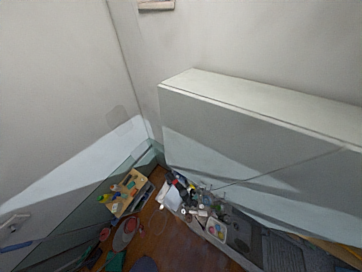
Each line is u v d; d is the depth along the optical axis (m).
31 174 0.452
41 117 0.407
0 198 0.392
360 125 0.187
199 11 0.303
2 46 0.274
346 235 0.267
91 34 0.433
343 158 0.153
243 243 1.026
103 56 0.509
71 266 1.015
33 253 0.604
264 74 0.324
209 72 0.390
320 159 0.173
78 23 0.386
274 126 0.178
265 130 0.192
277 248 0.893
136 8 0.384
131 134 0.984
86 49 0.441
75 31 0.388
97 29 0.443
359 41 0.201
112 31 0.495
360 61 0.216
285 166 0.223
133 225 1.431
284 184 0.263
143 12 0.382
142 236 1.349
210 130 0.272
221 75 0.371
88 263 1.202
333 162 0.165
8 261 0.498
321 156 0.170
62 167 0.559
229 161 0.323
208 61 0.383
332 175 0.180
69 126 0.509
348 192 0.184
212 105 0.216
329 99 0.277
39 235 0.595
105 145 0.763
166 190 1.142
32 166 0.444
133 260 1.276
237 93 0.255
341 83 0.252
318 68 0.257
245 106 0.207
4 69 0.293
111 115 0.699
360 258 0.455
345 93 0.259
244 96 0.244
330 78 0.256
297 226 0.379
